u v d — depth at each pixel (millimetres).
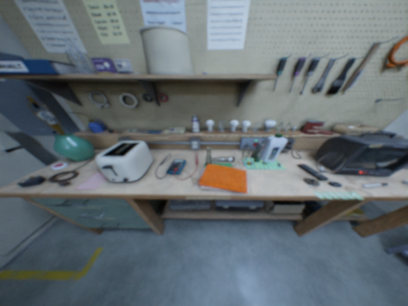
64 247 983
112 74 539
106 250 966
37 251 958
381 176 647
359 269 867
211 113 885
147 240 1031
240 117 903
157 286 788
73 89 785
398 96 796
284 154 896
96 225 909
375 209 1312
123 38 622
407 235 1074
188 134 877
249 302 729
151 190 565
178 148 962
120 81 710
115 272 848
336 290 774
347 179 641
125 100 829
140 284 796
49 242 1016
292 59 673
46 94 806
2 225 902
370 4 541
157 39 471
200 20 578
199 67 701
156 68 531
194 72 717
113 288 779
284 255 940
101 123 947
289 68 700
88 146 775
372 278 825
